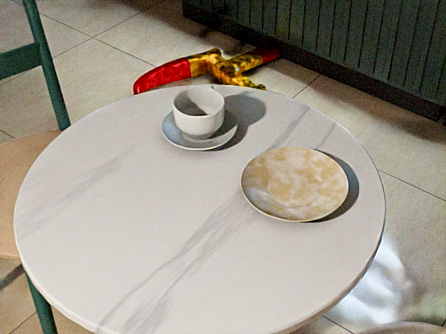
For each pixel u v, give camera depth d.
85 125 1.180
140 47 2.723
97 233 0.987
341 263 0.981
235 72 2.461
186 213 1.034
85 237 0.979
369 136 2.388
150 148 1.147
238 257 0.974
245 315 0.896
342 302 1.807
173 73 2.524
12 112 2.326
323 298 0.929
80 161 1.106
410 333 1.203
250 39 2.792
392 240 2.002
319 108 2.496
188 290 0.920
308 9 2.505
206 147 1.137
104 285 0.915
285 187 1.091
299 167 1.130
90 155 1.120
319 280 0.953
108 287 0.913
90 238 0.978
